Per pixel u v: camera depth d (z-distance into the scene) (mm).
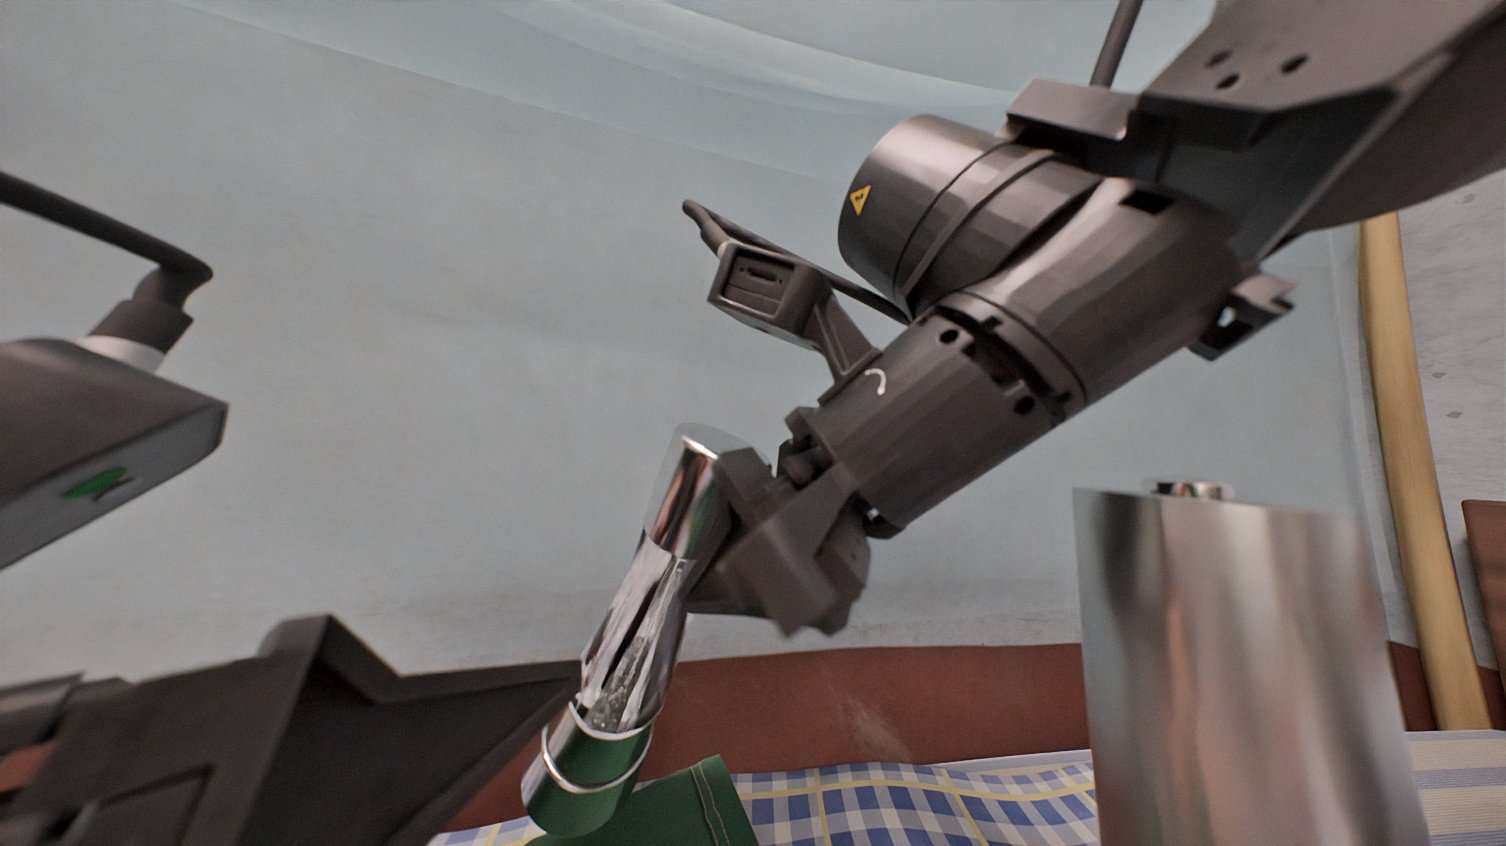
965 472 103
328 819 77
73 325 241
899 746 327
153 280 109
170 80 263
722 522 117
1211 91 70
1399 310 457
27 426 77
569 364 297
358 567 256
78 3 258
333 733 81
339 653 74
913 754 329
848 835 202
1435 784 292
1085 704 373
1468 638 416
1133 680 99
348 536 257
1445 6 57
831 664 321
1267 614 84
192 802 55
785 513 63
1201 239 78
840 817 211
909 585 345
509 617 272
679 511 141
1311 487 474
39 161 246
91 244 246
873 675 328
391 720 88
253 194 265
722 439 159
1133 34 486
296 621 68
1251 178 85
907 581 345
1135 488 416
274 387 256
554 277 302
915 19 412
